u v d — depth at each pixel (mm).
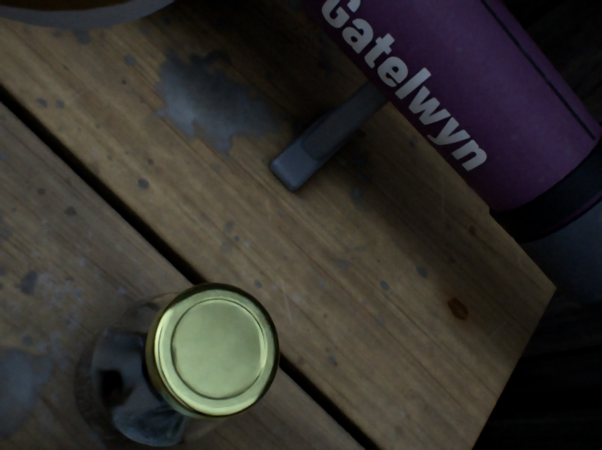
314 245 408
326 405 394
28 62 365
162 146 384
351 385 391
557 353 665
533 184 292
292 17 455
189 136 394
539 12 442
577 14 413
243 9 439
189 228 376
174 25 412
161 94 394
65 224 347
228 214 390
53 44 374
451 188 471
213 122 403
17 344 320
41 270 335
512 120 284
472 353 436
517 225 307
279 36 445
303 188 417
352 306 407
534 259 321
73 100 369
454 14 278
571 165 287
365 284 416
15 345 320
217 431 349
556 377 685
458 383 424
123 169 370
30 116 362
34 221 341
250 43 433
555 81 291
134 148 377
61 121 363
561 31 427
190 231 376
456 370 426
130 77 389
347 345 398
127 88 386
